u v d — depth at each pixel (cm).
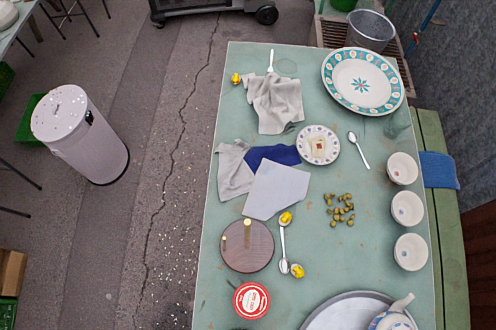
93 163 138.9
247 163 86.0
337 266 75.1
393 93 96.2
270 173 86.3
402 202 79.9
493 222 101.2
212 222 80.4
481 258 105.4
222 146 88.9
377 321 62.2
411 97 154.3
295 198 82.0
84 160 133.1
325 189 84.5
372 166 87.6
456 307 95.7
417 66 174.1
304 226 80.0
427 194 116.6
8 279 124.7
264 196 83.4
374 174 86.4
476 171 115.5
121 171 163.4
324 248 77.3
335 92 95.3
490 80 106.0
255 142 90.9
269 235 76.6
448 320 93.8
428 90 160.2
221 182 83.1
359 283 73.0
